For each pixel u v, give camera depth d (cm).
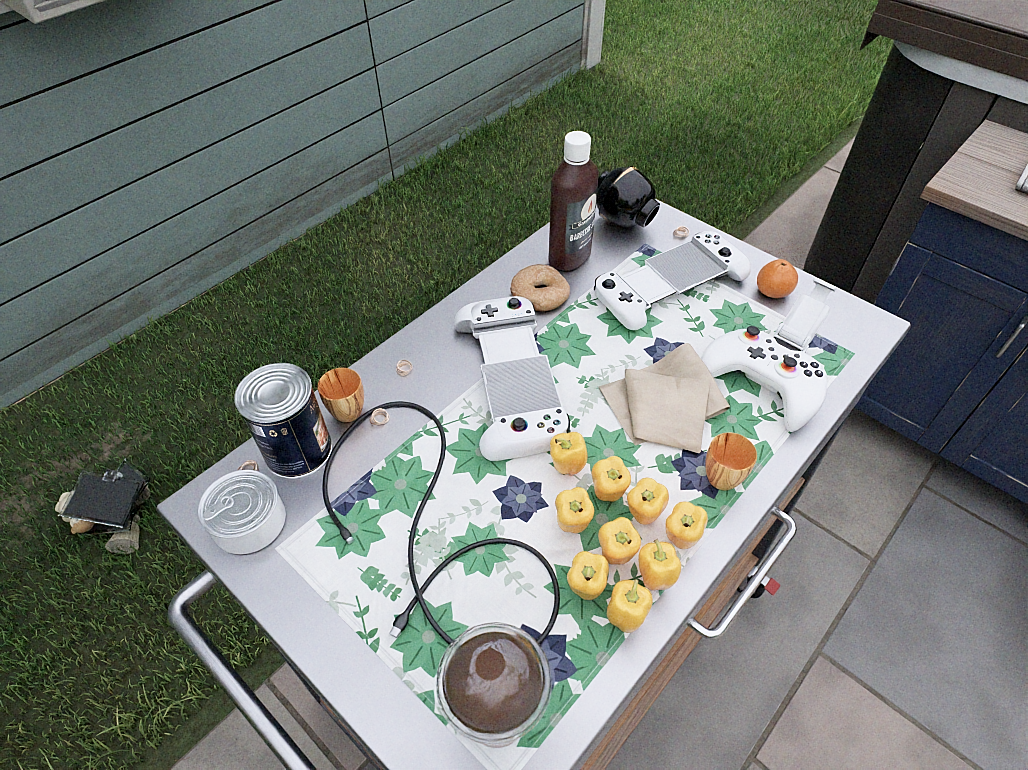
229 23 197.8
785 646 162.6
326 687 71.3
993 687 156.8
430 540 81.4
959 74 160.2
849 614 167.2
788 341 95.6
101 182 194.2
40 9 146.1
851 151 200.5
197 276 232.9
